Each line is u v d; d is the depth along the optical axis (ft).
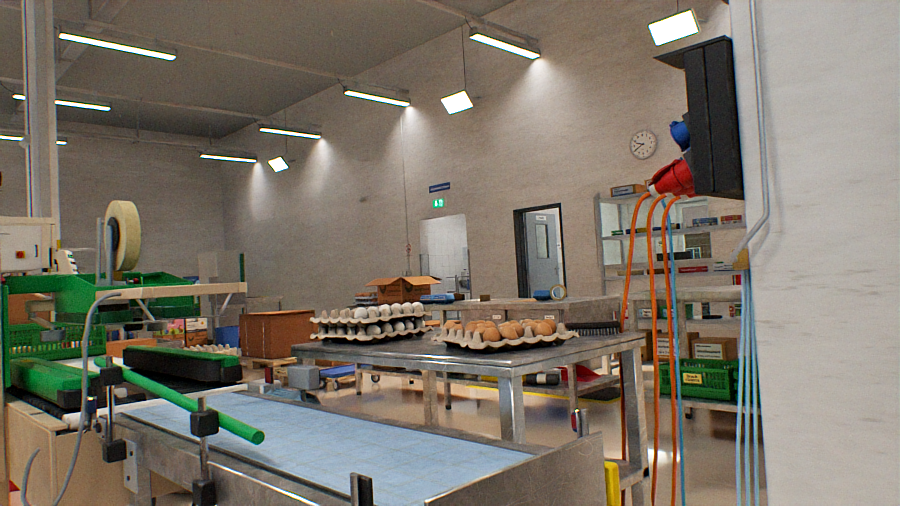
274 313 24.619
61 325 10.946
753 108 4.686
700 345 17.145
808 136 4.421
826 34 4.330
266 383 6.508
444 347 5.322
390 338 6.121
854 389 4.239
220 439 4.397
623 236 18.633
